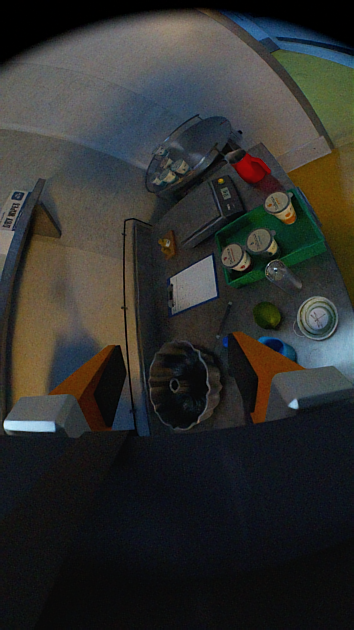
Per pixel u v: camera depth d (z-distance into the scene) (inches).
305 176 42.57
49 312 25.01
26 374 21.73
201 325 27.39
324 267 16.40
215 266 25.67
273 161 18.42
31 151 21.78
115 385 2.91
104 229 33.15
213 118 24.84
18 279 22.10
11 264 15.53
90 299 29.67
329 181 37.86
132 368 32.62
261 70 13.59
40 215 20.92
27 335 22.50
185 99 23.85
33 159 22.46
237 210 21.55
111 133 30.61
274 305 19.05
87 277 29.78
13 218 16.41
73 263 28.35
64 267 27.23
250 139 36.25
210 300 26.19
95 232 31.76
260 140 36.23
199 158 27.73
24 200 17.26
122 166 38.94
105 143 33.22
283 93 19.33
